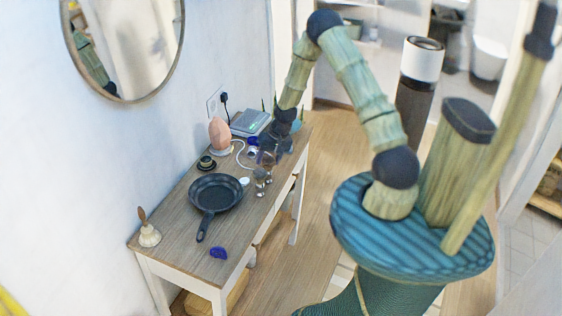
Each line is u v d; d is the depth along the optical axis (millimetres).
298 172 1424
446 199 580
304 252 1883
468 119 453
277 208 1311
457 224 519
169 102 1146
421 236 623
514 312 932
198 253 1129
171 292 1732
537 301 760
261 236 1260
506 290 1273
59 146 875
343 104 2483
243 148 1364
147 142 1141
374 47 1816
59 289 1091
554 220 1289
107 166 1042
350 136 2307
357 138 2274
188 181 1345
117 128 1008
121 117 1002
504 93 1387
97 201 1070
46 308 1077
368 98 599
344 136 2326
